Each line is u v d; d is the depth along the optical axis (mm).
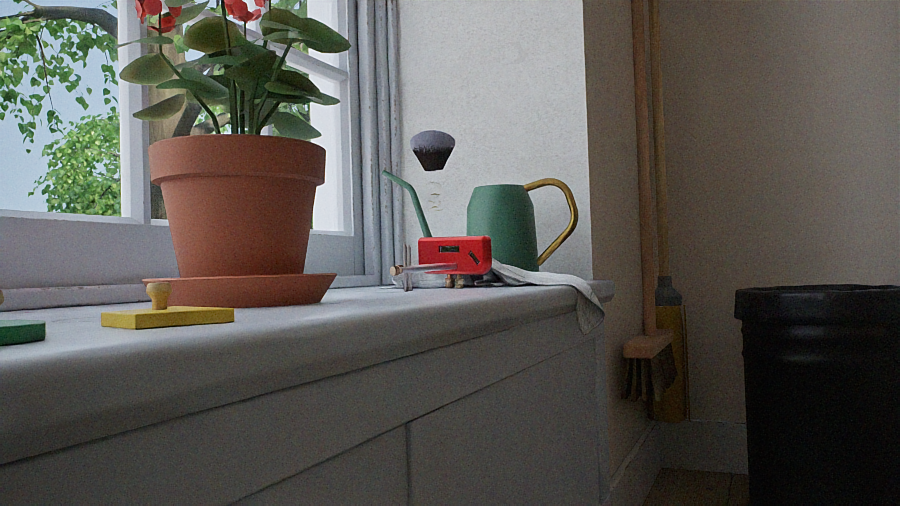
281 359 363
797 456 1227
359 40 1265
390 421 492
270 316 435
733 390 1620
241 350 336
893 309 1184
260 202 573
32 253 693
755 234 1605
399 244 1278
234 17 709
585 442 1021
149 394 285
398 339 478
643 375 1225
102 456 280
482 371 653
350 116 1241
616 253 1351
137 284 780
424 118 1277
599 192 1234
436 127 1267
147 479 300
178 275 864
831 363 1195
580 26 1163
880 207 1506
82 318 481
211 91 603
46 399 245
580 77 1162
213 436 336
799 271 1568
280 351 363
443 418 572
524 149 1200
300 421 399
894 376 1194
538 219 1188
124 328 368
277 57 606
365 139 1258
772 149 1593
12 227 676
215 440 338
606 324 1243
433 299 609
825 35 1552
